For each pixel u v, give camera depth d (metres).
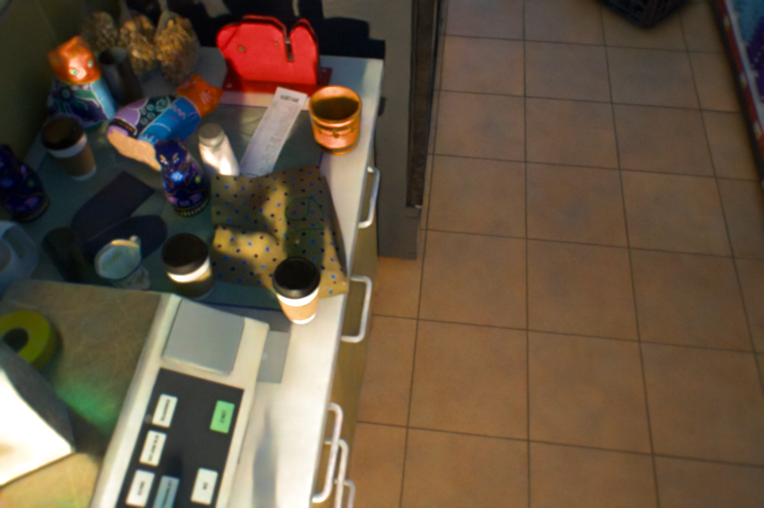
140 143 1.123
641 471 1.734
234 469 0.853
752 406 1.831
